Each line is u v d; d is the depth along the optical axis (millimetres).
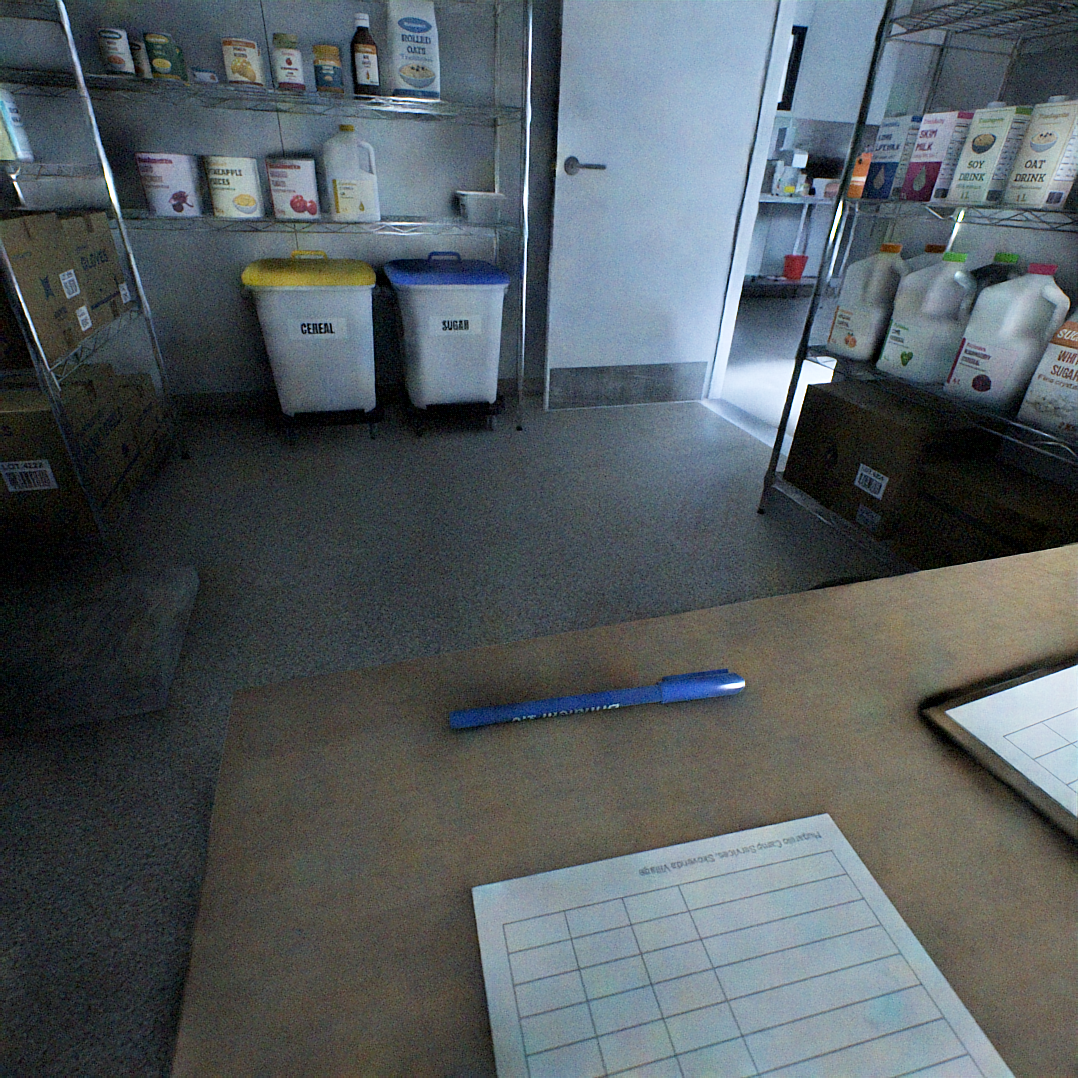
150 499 1993
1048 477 1609
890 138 1459
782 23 2387
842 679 323
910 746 285
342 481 2162
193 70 1808
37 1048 755
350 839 235
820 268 1678
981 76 1647
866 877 229
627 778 264
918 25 1435
